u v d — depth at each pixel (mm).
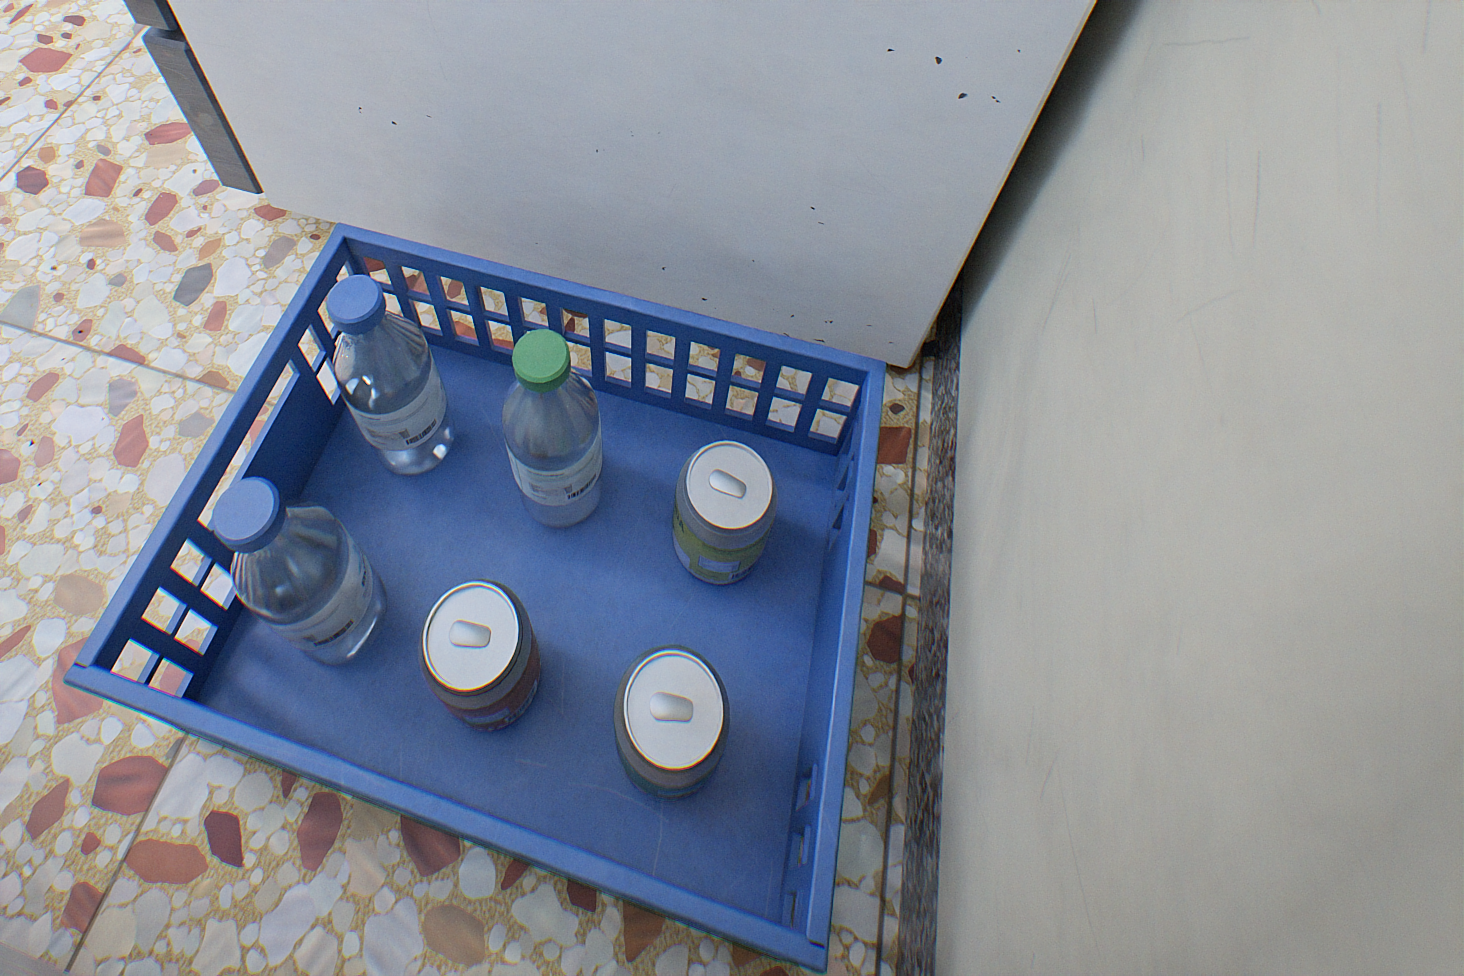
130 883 547
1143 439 349
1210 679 272
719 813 559
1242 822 243
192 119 761
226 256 844
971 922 421
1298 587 240
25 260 842
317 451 699
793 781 569
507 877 549
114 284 824
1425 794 187
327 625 547
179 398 752
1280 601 247
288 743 455
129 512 691
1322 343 252
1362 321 237
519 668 523
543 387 525
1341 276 250
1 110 967
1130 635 327
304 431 671
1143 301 375
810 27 499
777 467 700
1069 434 427
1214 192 333
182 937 531
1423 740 191
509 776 571
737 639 622
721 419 715
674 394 706
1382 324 229
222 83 707
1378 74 252
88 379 763
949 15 467
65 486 704
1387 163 240
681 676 512
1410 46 241
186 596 562
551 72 587
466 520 674
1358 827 203
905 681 617
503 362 753
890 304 670
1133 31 454
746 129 574
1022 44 467
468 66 607
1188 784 272
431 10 576
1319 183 269
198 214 876
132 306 809
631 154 626
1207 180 341
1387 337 227
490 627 528
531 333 539
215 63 690
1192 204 349
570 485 606
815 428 734
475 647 521
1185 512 306
